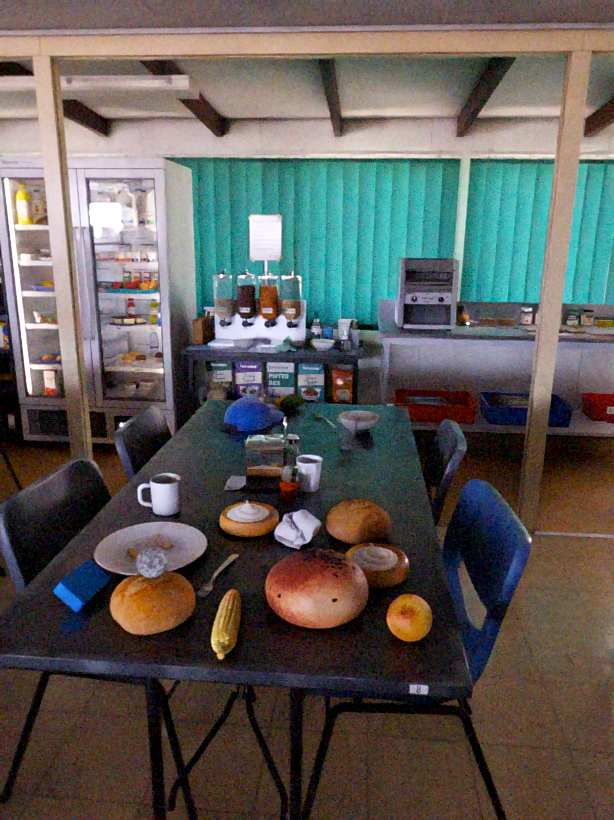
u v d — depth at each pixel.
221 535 1.560
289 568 1.228
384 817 1.632
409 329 4.110
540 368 2.979
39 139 4.561
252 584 1.343
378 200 4.392
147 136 4.492
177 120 4.447
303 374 4.441
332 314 4.642
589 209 4.302
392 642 1.157
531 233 4.363
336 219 4.464
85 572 1.283
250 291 4.257
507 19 2.552
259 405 2.434
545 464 4.206
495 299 4.510
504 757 1.826
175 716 1.965
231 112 4.252
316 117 4.339
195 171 4.461
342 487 1.869
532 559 2.957
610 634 2.402
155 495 1.648
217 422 2.500
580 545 3.098
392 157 4.392
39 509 1.653
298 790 1.239
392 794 1.700
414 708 1.415
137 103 4.077
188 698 2.042
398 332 3.975
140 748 1.841
